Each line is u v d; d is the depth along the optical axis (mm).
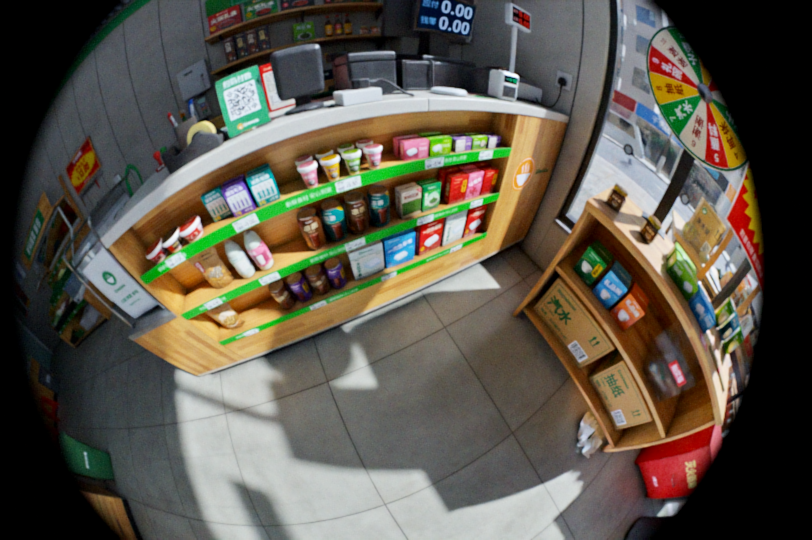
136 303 403
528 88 599
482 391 794
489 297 1088
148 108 729
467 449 644
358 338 995
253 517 398
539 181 855
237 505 421
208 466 522
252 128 367
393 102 387
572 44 336
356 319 1053
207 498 391
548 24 347
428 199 691
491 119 635
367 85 358
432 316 1046
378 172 510
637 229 367
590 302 558
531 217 1075
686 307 177
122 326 976
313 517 458
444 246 923
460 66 494
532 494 437
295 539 361
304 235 586
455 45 896
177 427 610
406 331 1005
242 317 745
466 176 677
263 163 460
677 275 218
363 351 953
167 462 440
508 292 1097
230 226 421
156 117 852
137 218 258
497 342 928
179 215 410
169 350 550
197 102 1018
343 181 487
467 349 925
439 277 1047
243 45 819
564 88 532
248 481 526
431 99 409
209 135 287
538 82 636
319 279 723
